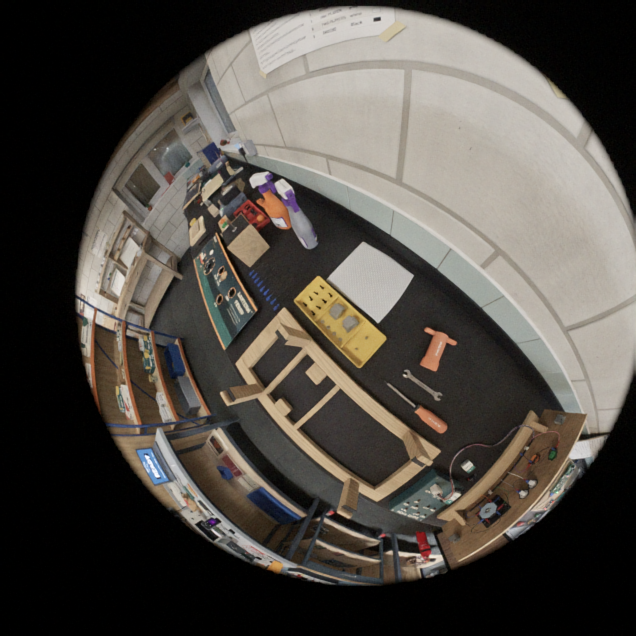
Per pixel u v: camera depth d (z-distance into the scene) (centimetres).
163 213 115.3
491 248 22.9
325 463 28.1
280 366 38.9
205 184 86.2
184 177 114.4
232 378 121.2
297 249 50.3
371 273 45.5
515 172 11.1
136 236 83.1
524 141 7.0
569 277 11.6
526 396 29.2
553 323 18.0
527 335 25.5
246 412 110.2
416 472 25.7
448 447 28.6
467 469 23.5
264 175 32.8
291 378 37.8
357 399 33.9
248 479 62.3
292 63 9.5
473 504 16.0
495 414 29.7
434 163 19.4
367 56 7.0
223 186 67.7
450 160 17.1
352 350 39.1
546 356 22.1
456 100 8.7
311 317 42.3
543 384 25.6
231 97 22.0
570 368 15.7
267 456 94.8
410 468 26.4
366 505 74.1
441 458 27.6
